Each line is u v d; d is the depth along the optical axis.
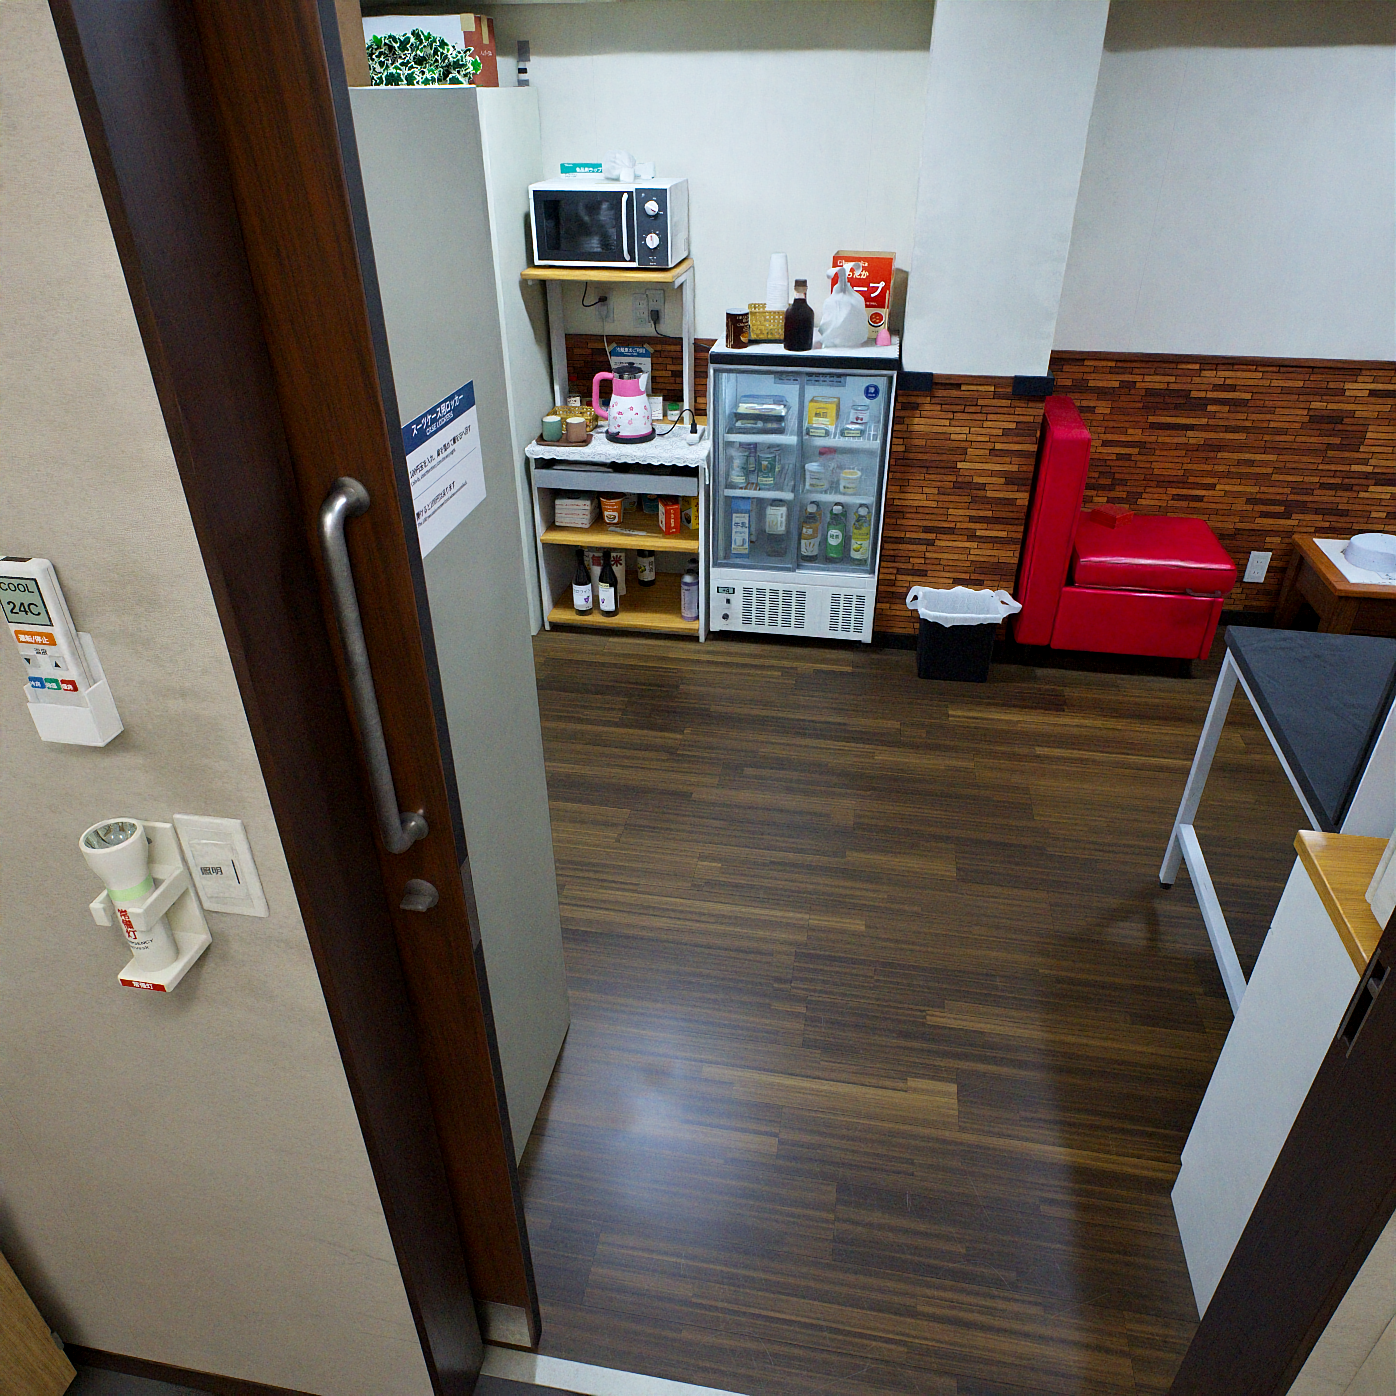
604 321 3.721
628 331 3.744
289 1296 1.427
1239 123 3.100
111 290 0.711
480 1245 1.546
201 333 0.762
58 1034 1.195
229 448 0.807
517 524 1.647
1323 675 2.093
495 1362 1.669
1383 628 3.323
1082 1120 2.053
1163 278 3.349
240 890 0.995
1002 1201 1.905
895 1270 1.796
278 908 1.012
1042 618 3.508
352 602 0.927
